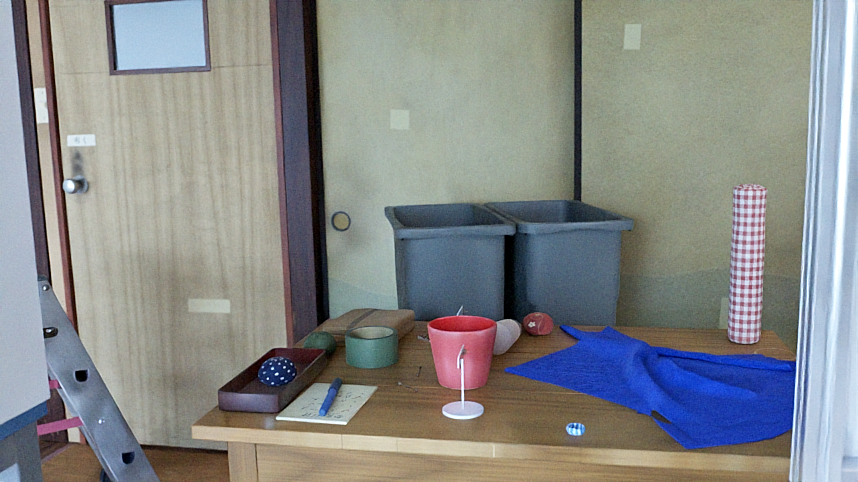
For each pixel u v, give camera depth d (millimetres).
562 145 2329
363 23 2386
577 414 1087
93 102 2556
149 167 2553
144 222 2588
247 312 2567
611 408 1106
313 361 1260
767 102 2168
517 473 1033
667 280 2298
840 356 792
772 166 2192
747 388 1165
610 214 1921
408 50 2373
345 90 2430
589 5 2219
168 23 2478
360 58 2405
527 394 1171
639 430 1025
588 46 2237
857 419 837
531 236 1793
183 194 2545
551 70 2301
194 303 2599
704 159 2225
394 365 1328
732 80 2177
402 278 1865
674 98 2214
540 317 1482
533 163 2354
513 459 1031
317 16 2410
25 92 2581
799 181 2184
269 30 2403
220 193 2519
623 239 2304
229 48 2437
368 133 2437
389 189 2453
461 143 2386
